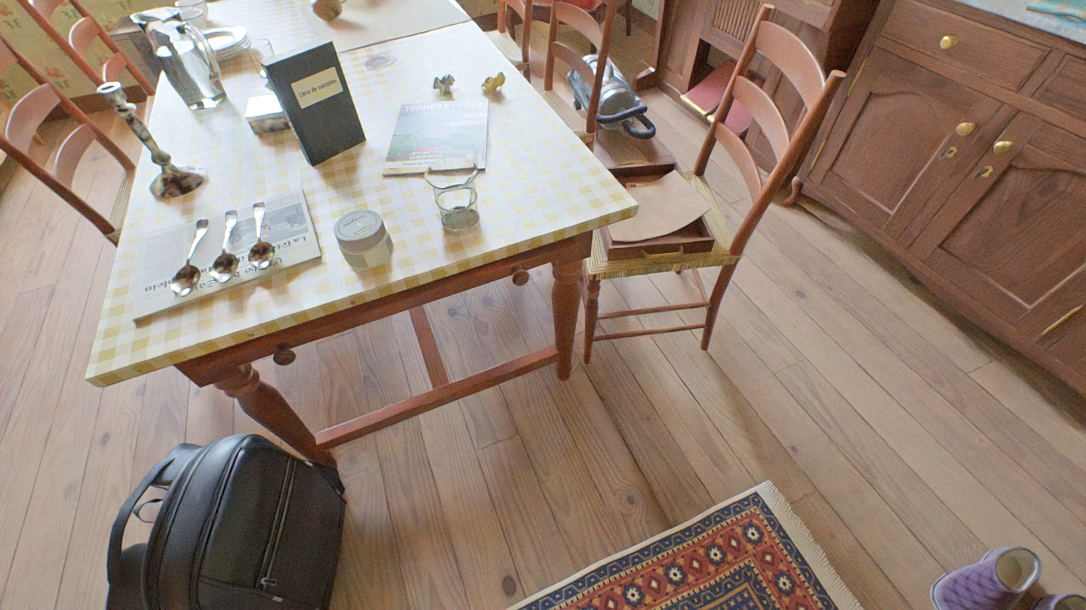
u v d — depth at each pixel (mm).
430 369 1323
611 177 903
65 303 1785
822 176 1764
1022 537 1140
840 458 1282
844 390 1412
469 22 1445
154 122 1123
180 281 754
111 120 2706
